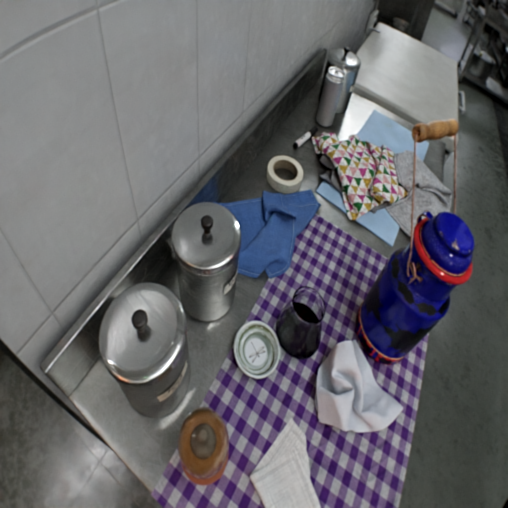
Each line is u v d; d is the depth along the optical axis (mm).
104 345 399
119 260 542
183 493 446
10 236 325
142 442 479
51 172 349
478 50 3826
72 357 472
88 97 357
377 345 569
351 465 492
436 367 1542
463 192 2440
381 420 512
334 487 472
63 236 403
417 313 472
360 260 742
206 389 539
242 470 474
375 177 857
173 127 541
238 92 715
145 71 428
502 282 1932
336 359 542
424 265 439
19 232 335
